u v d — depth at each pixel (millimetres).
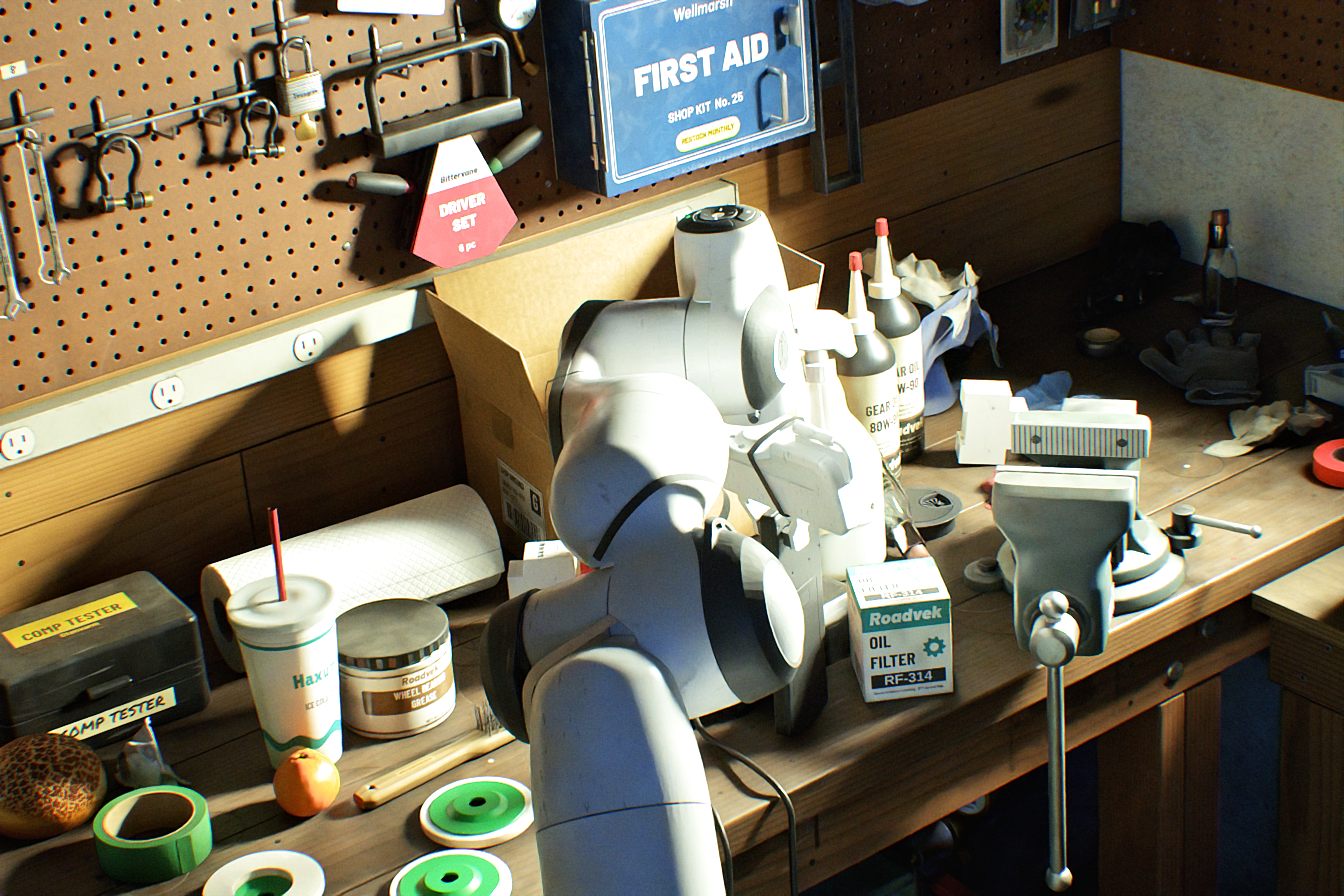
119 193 2447
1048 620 2232
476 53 2650
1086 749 3638
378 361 2687
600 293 2735
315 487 2684
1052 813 2313
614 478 1670
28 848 2219
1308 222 3090
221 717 2399
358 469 2711
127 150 2386
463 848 2166
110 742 2366
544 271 2706
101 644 2336
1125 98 3275
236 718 2395
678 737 1556
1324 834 2580
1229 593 2513
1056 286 3220
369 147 2574
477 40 2603
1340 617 2466
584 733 1540
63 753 2234
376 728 2334
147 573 2461
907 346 2729
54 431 2447
